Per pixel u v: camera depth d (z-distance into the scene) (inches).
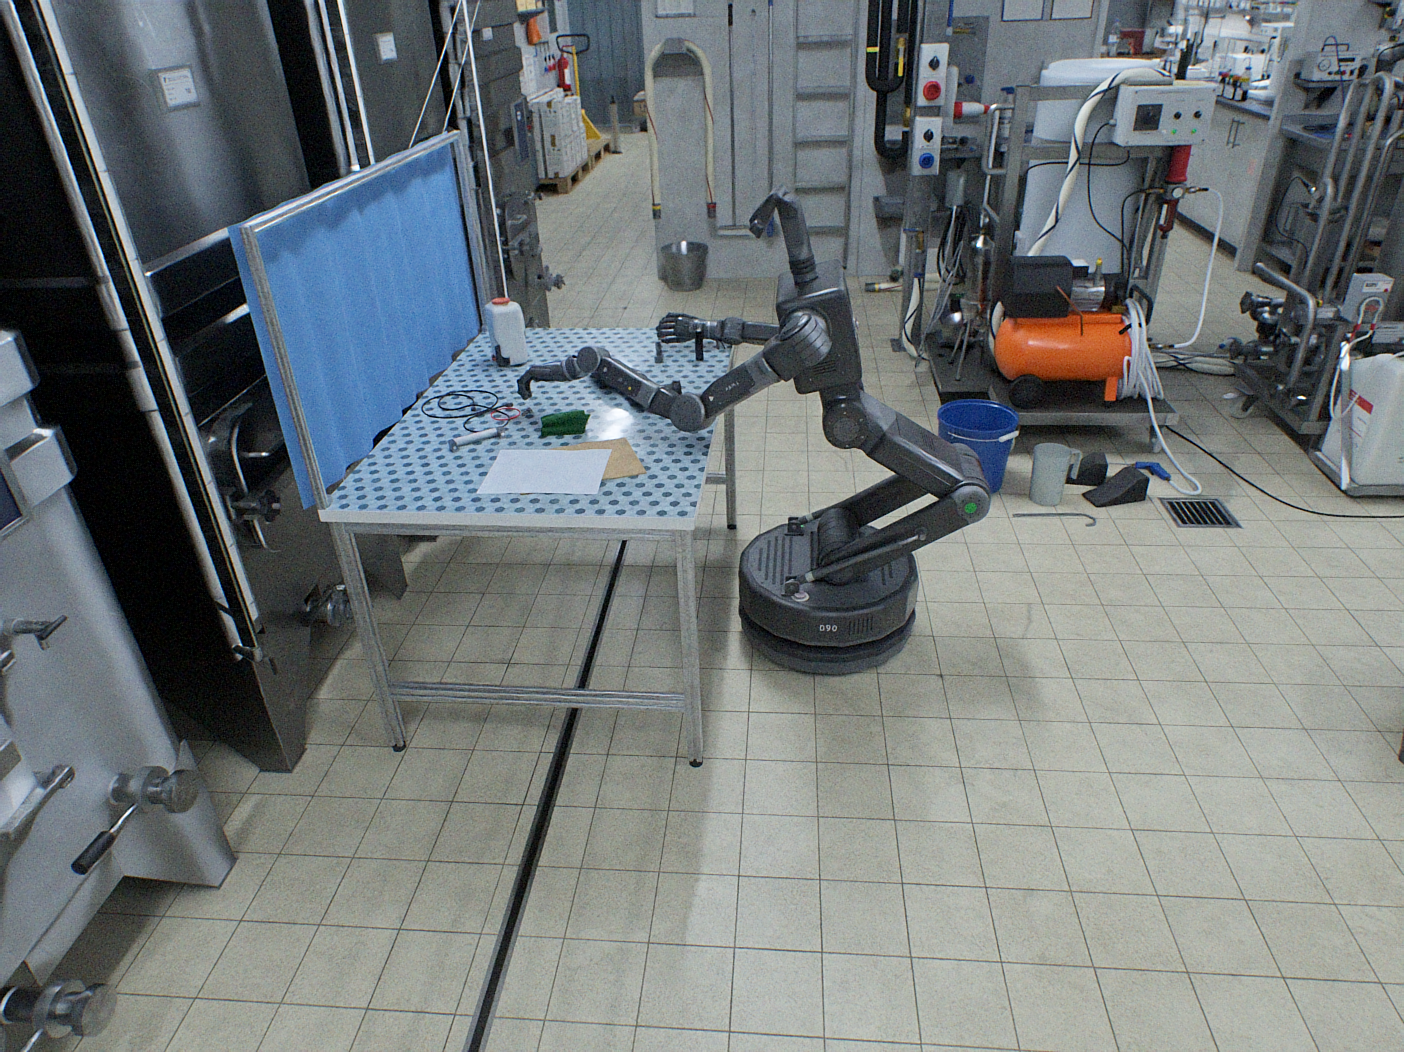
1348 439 133.61
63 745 64.74
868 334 202.91
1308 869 80.92
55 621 60.02
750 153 228.55
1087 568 122.05
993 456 135.65
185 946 78.57
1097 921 77.34
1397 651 105.39
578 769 94.45
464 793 92.24
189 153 77.53
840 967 74.65
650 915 79.45
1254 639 108.18
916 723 98.33
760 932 77.65
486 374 109.61
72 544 65.33
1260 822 85.47
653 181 228.59
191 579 83.35
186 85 76.28
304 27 101.03
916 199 179.02
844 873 82.39
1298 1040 68.29
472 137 146.75
